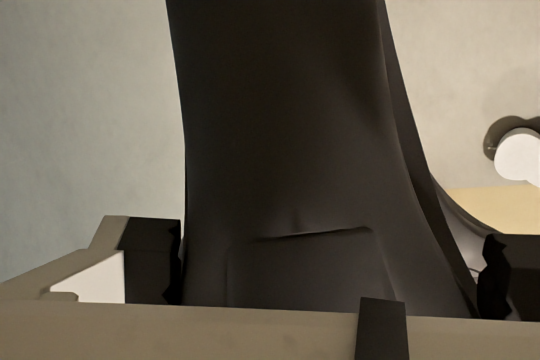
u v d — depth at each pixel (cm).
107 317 10.2
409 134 18.1
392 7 56.2
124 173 57.4
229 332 10.0
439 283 14.0
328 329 10.2
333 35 12.4
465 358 9.8
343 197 12.5
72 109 51.7
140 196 59.6
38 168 49.1
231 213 12.8
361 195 12.7
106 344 9.7
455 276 14.8
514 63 58.1
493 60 58.1
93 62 52.4
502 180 65.8
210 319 10.3
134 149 57.6
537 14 55.2
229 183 12.7
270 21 12.2
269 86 12.3
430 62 58.9
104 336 9.8
